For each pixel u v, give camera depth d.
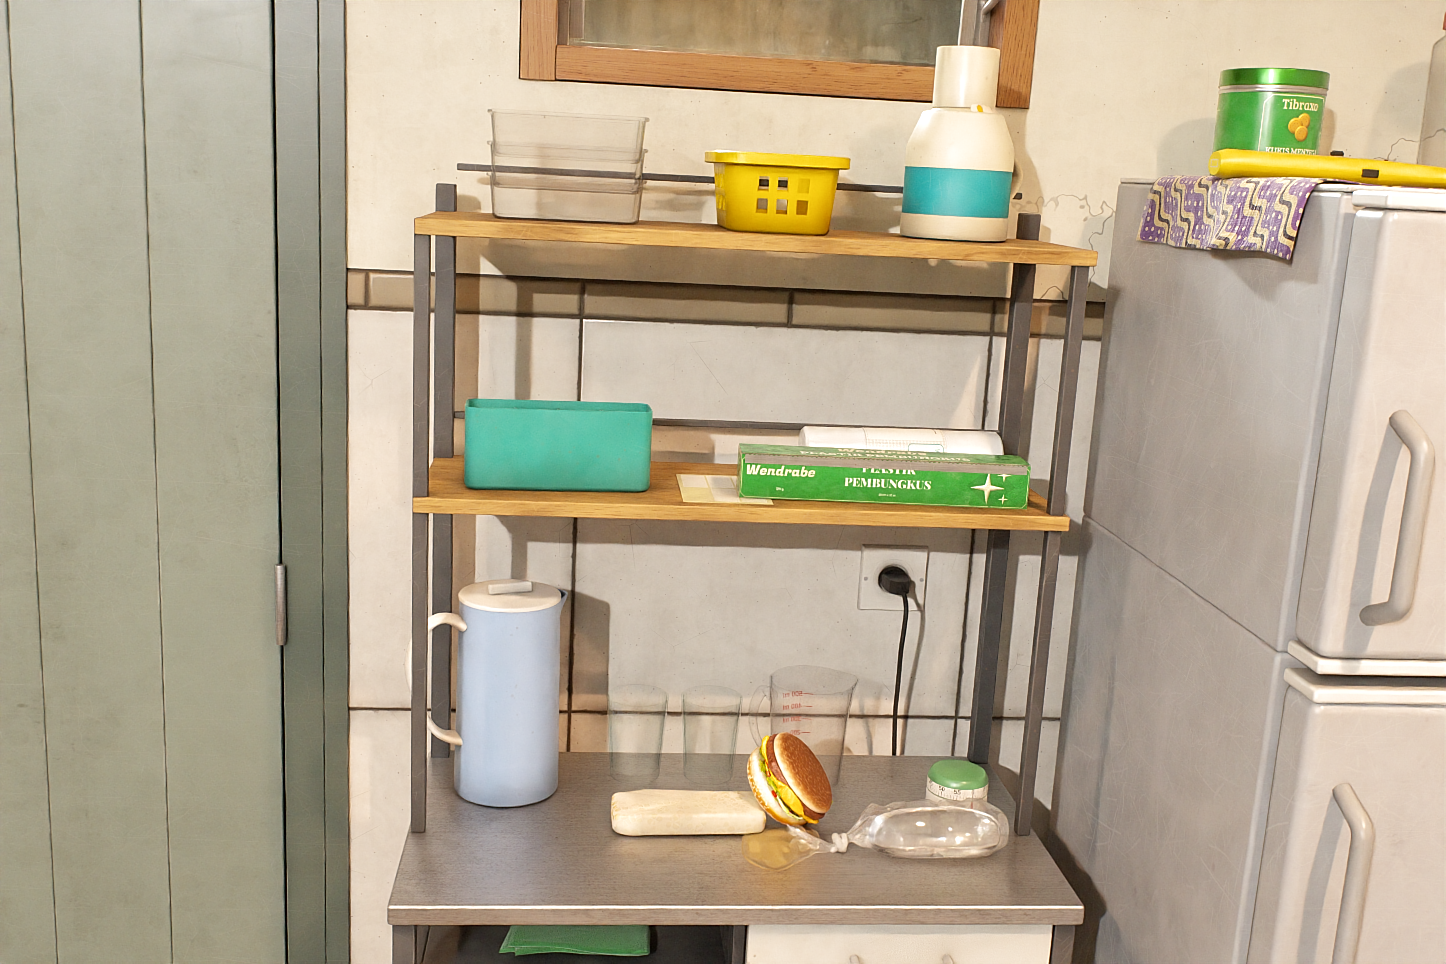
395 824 1.815
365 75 1.616
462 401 1.706
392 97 1.624
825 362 1.736
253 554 1.715
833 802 1.659
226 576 1.717
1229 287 1.358
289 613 1.734
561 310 1.693
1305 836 1.206
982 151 1.482
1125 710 1.581
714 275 1.701
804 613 1.803
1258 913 1.262
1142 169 1.720
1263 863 1.256
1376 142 1.739
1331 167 1.350
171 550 1.704
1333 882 1.218
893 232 1.709
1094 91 1.695
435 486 1.503
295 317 1.659
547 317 1.695
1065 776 1.766
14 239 1.612
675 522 1.763
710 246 1.420
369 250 1.658
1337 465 1.154
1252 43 1.700
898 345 1.740
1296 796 1.205
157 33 1.579
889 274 1.720
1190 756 1.411
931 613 1.819
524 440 1.489
